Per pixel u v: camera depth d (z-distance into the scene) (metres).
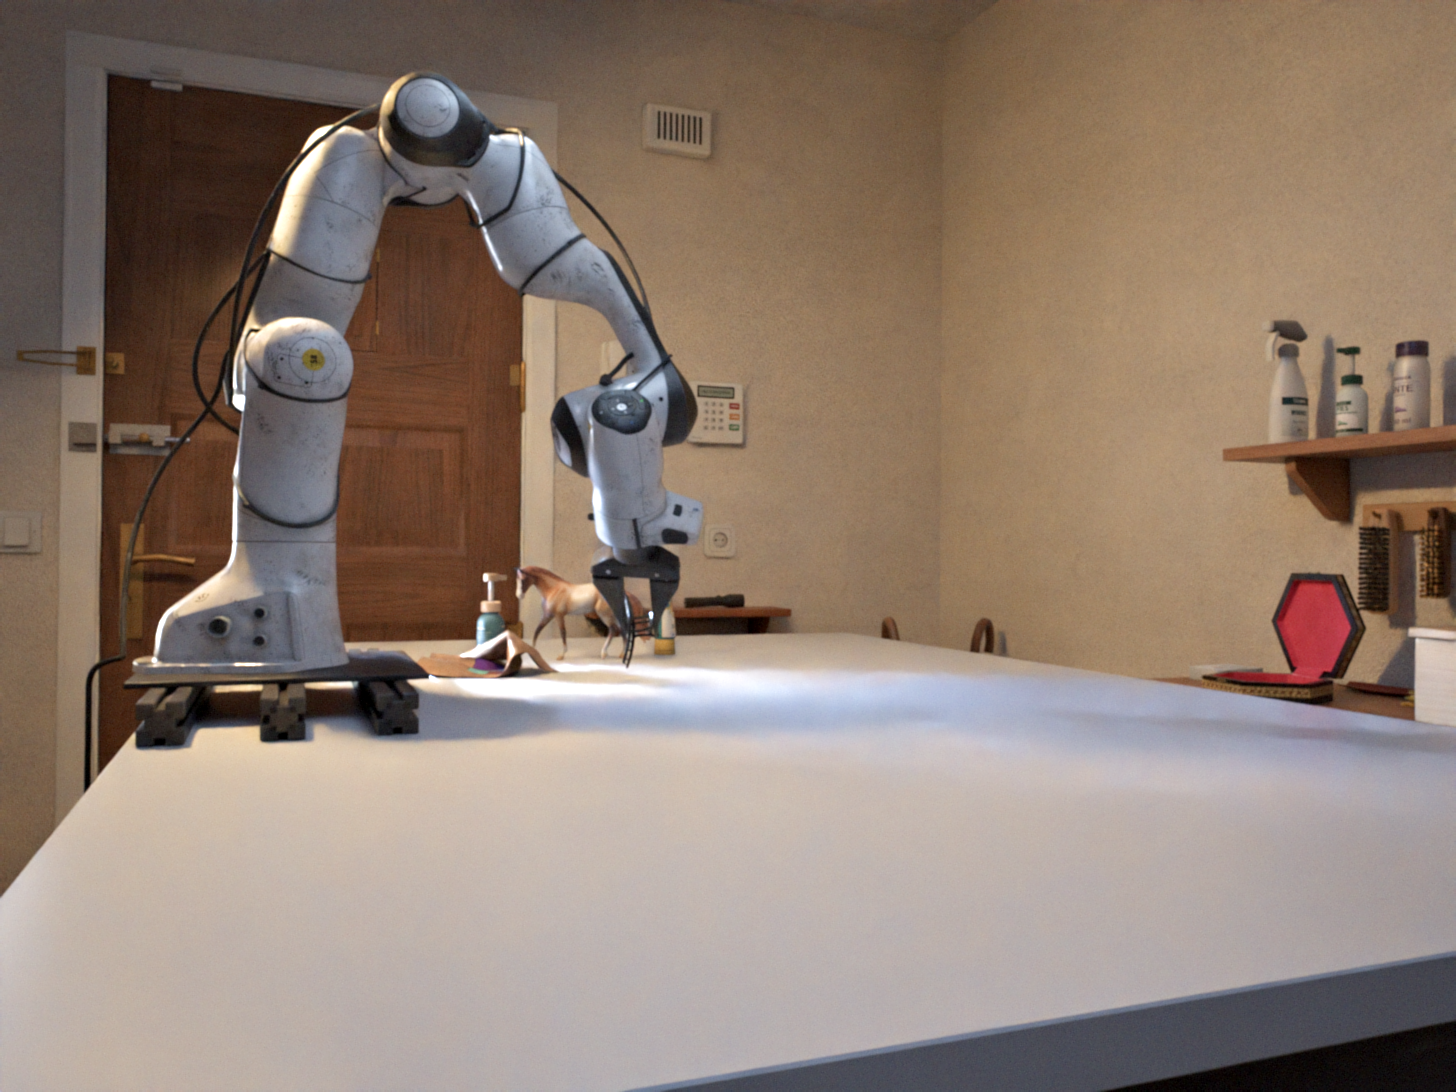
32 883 0.613
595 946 0.524
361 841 0.707
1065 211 2.647
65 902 0.581
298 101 2.567
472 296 2.693
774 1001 0.462
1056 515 2.664
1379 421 1.877
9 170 2.356
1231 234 2.178
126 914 0.563
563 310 2.769
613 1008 0.454
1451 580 1.757
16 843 2.352
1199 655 2.241
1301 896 0.610
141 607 2.435
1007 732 1.155
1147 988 0.479
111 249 2.423
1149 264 2.385
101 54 2.407
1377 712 1.570
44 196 2.378
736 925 0.555
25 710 2.360
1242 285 2.151
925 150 3.132
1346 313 1.938
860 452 3.055
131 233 2.437
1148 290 2.387
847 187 3.046
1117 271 2.477
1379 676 1.871
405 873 0.638
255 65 2.514
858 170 3.058
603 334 2.804
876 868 0.657
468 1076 0.394
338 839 0.711
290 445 1.249
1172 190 2.325
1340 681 1.941
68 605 2.379
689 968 0.498
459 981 0.480
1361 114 1.915
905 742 1.089
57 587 2.382
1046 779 0.918
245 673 1.213
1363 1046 0.519
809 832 0.739
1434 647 1.390
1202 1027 0.473
